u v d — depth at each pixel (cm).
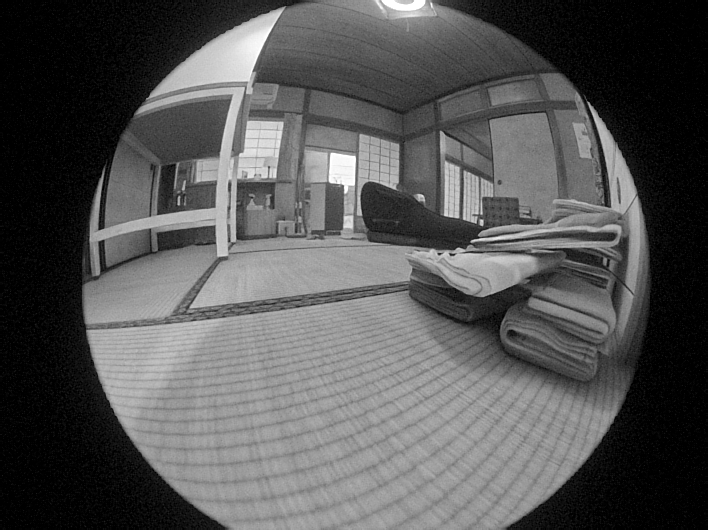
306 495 7.0
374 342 24.4
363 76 210.0
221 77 48.8
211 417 10.8
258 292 40.3
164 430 7.5
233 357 18.9
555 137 126.7
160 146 80.0
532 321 17.6
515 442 9.3
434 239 138.6
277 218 268.0
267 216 231.1
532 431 9.6
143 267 64.2
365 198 162.8
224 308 30.9
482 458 8.9
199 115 68.2
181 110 54.7
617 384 8.7
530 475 6.1
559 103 99.4
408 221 145.1
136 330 18.3
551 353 15.3
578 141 103.5
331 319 30.1
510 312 21.0
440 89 223.1
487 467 8.0
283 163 241.4
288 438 10.9
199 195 204.1
